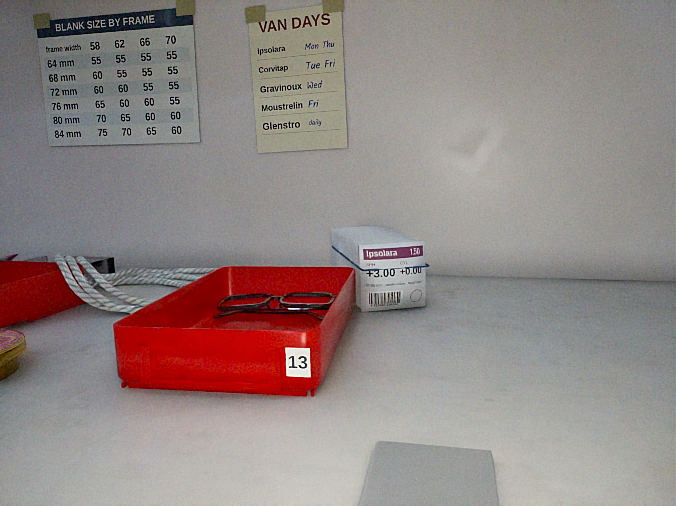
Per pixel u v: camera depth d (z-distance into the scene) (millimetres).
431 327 547
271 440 328
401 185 794
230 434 337
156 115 871
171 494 276
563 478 282
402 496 260
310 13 781
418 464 287
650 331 518
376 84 778
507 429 335
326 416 358
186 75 846
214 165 863
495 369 432
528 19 714
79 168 927
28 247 983
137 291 743
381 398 383
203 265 900
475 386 400
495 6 721
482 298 659
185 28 833
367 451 313
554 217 749
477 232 779
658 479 279
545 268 764
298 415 360
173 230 902
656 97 693
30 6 895
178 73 848
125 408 377
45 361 475
